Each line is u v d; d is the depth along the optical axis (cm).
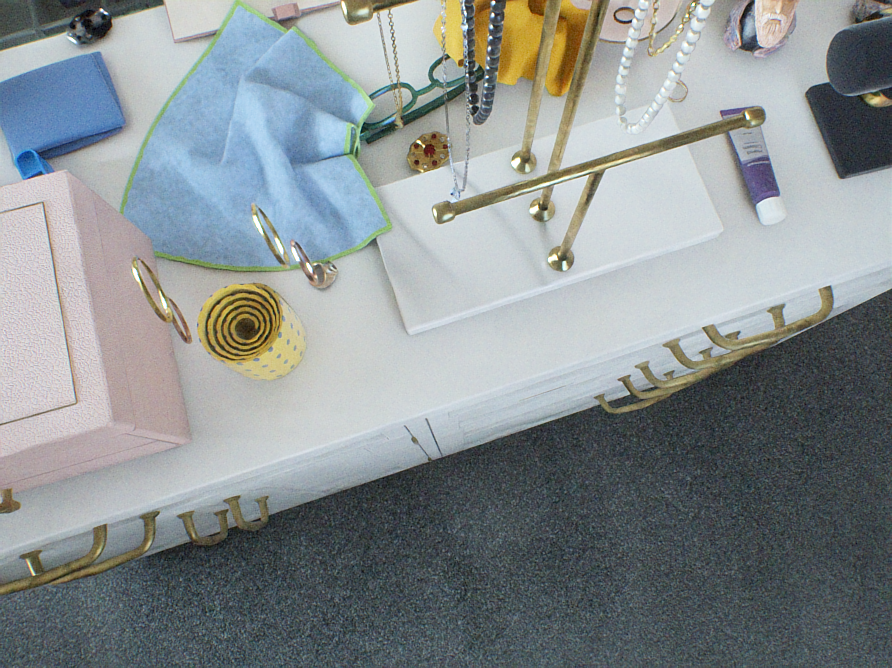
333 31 63.8
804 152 61.1
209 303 50.6
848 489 144.5
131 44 63.5
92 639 138.0
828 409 148.3
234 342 51.3
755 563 141.2
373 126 59.2
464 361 56.9
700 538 142.3
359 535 142.5
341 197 57.9
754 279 58.4
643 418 147.8
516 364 56.8
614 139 59.2
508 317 57.7
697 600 139.6
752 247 59.1
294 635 138.2
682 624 138.6
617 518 143.2
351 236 58.7
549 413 127.7
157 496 54.4
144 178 60.2
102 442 45.7
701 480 145.0
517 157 58.0
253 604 139.5
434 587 140.2
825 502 143.9
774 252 59.0
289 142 60.8
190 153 59.4
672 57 63.2
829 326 152.4
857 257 58.9
